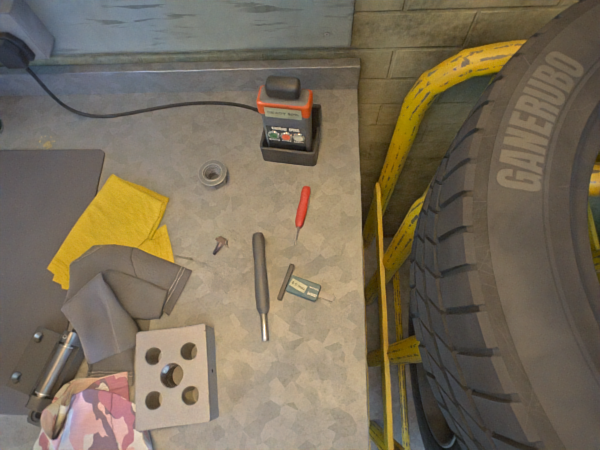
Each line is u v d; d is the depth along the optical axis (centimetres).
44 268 66.1
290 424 56.2
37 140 75.6
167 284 63.8
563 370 26.4
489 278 29.0
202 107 75.7
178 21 61.8
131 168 72.2
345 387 57.4
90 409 57.6
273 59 71.2
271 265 64.3
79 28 63.6
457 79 65.8
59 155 73.6
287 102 56.0
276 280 63.4
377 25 63.6
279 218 67.0
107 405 57.3
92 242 66.5
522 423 26.1
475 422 32.4
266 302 60.5
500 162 31.9
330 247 64.7
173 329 56.8
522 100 33.6
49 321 63.0
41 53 63.2
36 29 61.4
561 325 27.4
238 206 68.2
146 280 63.2
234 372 59.1
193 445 56.1
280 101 56.1
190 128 74.3
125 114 75.7
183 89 76.3
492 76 68.6
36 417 56.4
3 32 59.1
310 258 64.3
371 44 67.3
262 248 63.5
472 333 29.2
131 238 66.5
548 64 34.7
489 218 30.4
